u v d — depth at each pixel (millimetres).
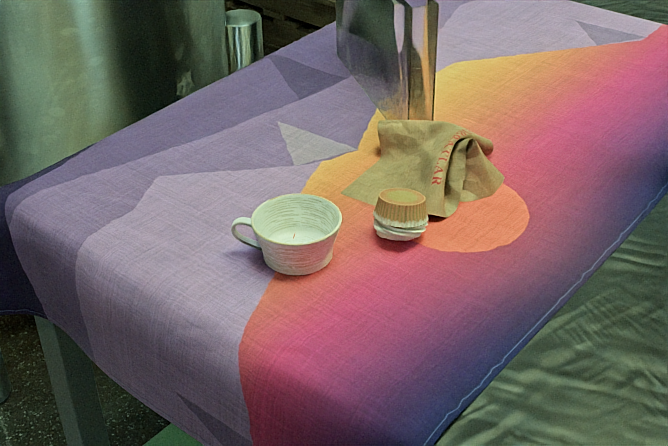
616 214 1191
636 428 904
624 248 1135
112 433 1933
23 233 1209
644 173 1268
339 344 998
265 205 1130
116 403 2000
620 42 1602
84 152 1319
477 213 1197
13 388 2041
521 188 1242
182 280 1086
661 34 1625
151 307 1078
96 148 1326
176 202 1227
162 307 1069
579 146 1327
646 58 1550
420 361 980
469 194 1221
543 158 1302
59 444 1911
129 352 1127
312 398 953
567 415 919
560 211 1198
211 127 1384
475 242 1147
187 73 1977
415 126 1274
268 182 1263
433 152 1226
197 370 1048
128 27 1789
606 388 948
